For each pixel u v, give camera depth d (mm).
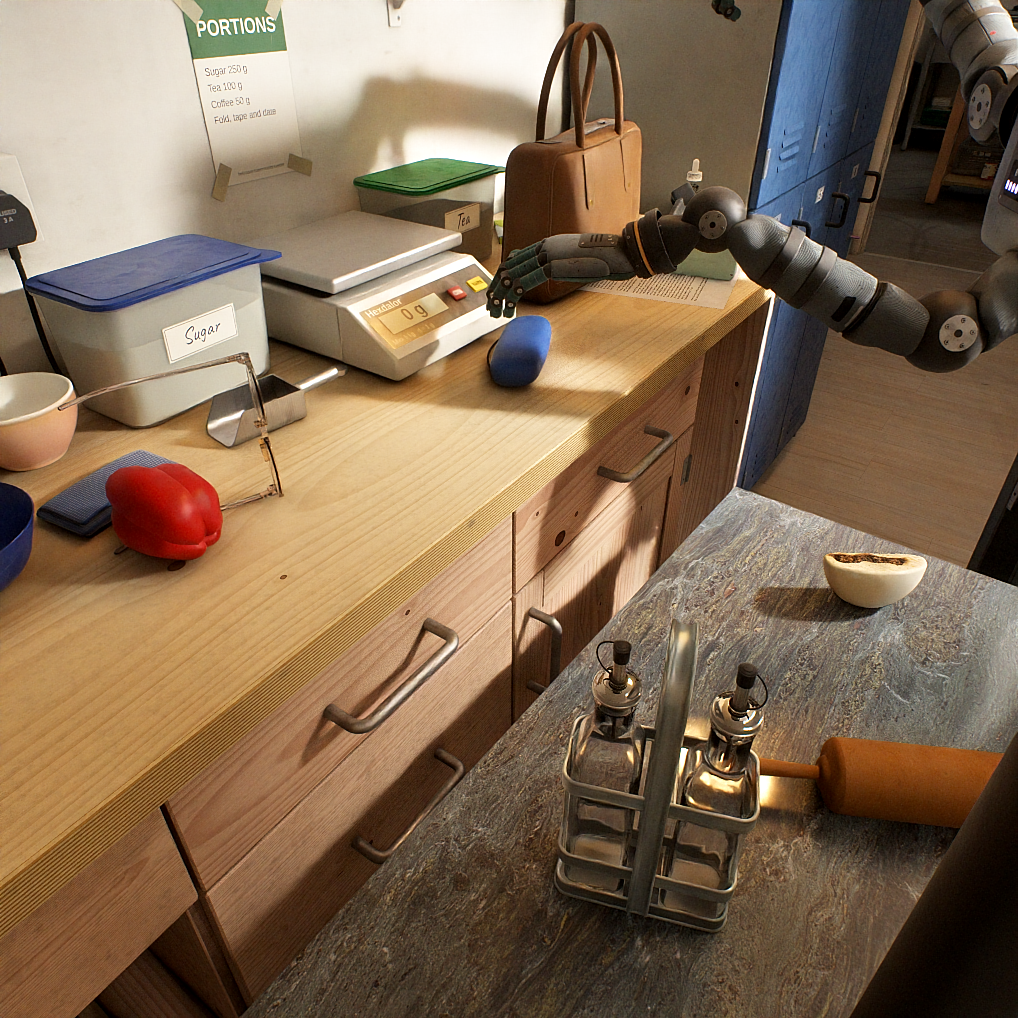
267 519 680
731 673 784
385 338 878
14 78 786
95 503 669
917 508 2257
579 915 584
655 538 1258
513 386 876
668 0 1376
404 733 771
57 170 847
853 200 2069
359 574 619
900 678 779
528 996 538
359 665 664
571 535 954
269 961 704
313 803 677
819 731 725
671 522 1287
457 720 861
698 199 757
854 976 550
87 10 820
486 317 985
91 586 606
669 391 1070
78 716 502
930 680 777
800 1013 530
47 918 475
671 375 985
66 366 927
